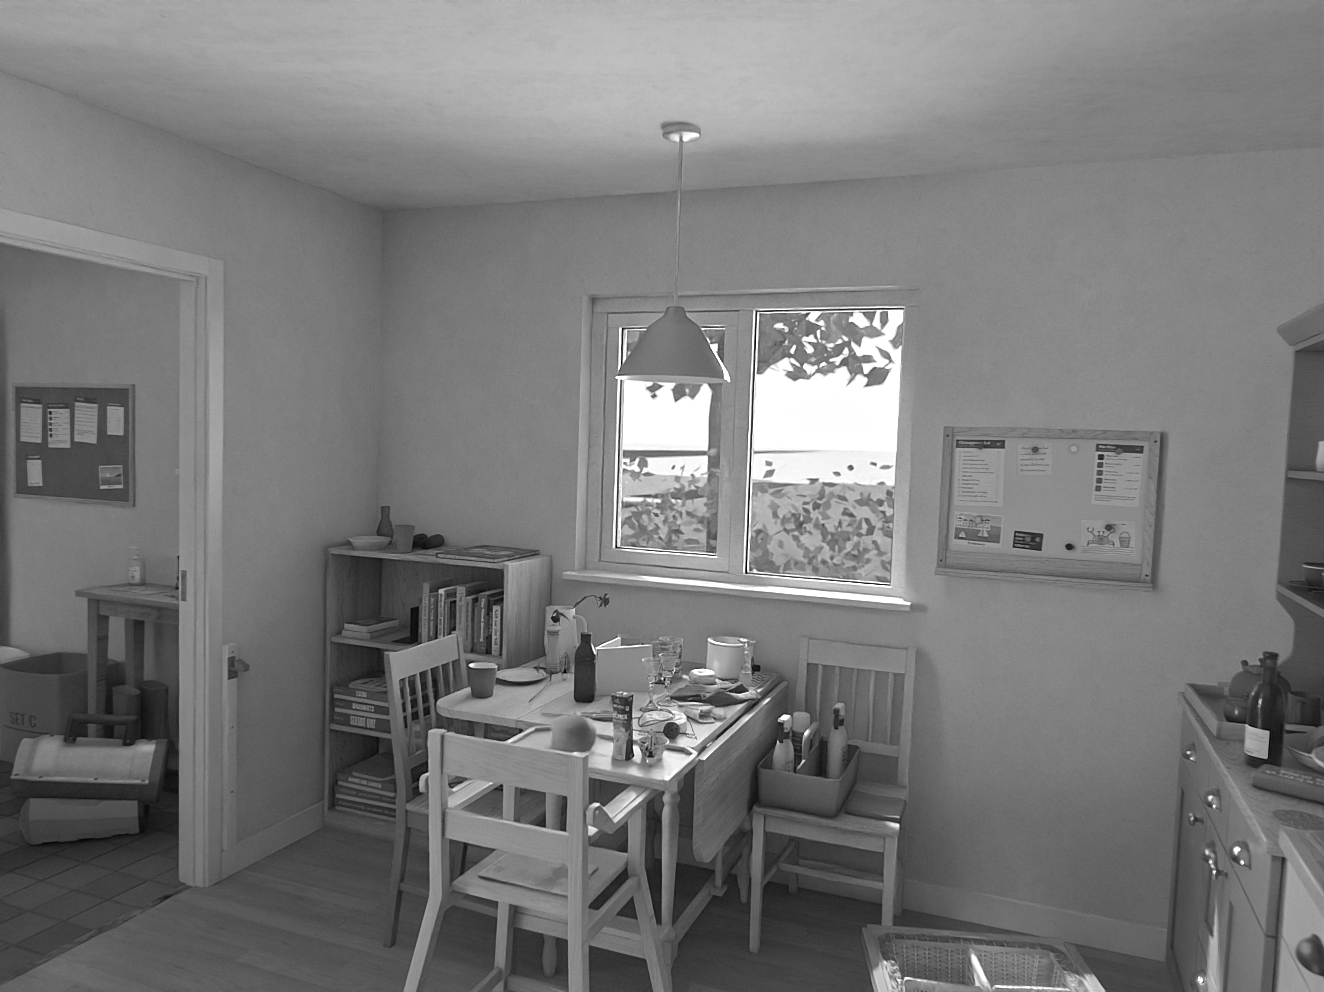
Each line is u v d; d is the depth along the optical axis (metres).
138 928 2.914
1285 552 2.613
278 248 3.342
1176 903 2.698
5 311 4.682
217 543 3.144
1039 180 2.954
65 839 3.465
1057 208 2.940
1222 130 2.574
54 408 4.570
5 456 4.731
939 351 3.087
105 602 4.122
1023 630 3.033
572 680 3.100
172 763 4.209
